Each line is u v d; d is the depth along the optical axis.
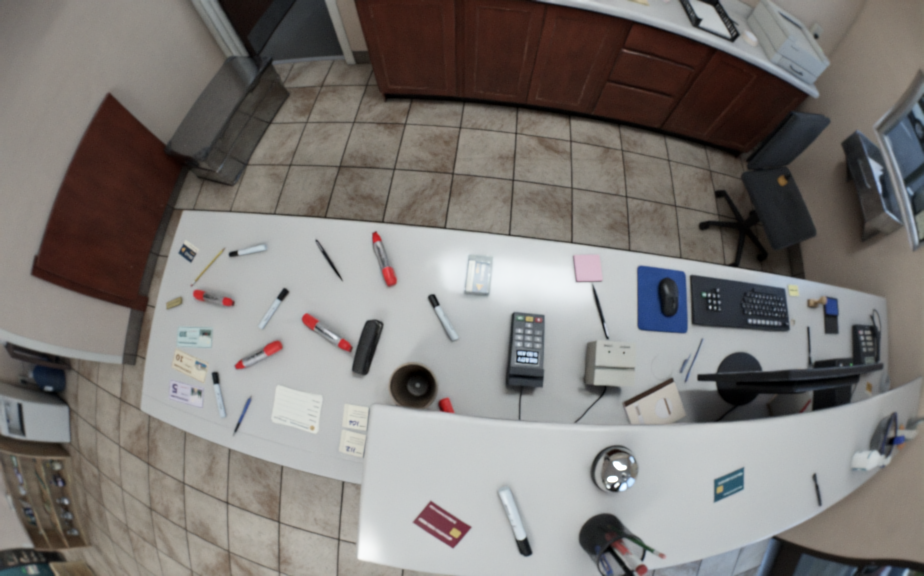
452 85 1.773
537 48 1.459
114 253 1.336
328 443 0.799
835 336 0.856
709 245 1.756
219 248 0.940
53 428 1.160
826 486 0.452
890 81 0.556
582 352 0.864
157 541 1.234
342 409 0.824
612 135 1.944
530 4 1.214
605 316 0.889
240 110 1.671
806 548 0.890
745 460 0.497
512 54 1.518
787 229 1.293
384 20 1.367
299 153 1.907
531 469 0.511
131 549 1.166
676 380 0.839
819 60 0.919
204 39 1.672
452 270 0.922
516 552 0.470
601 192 1.836
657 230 1.776
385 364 0.856
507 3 1.225
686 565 1.267
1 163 0.385
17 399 0.787
